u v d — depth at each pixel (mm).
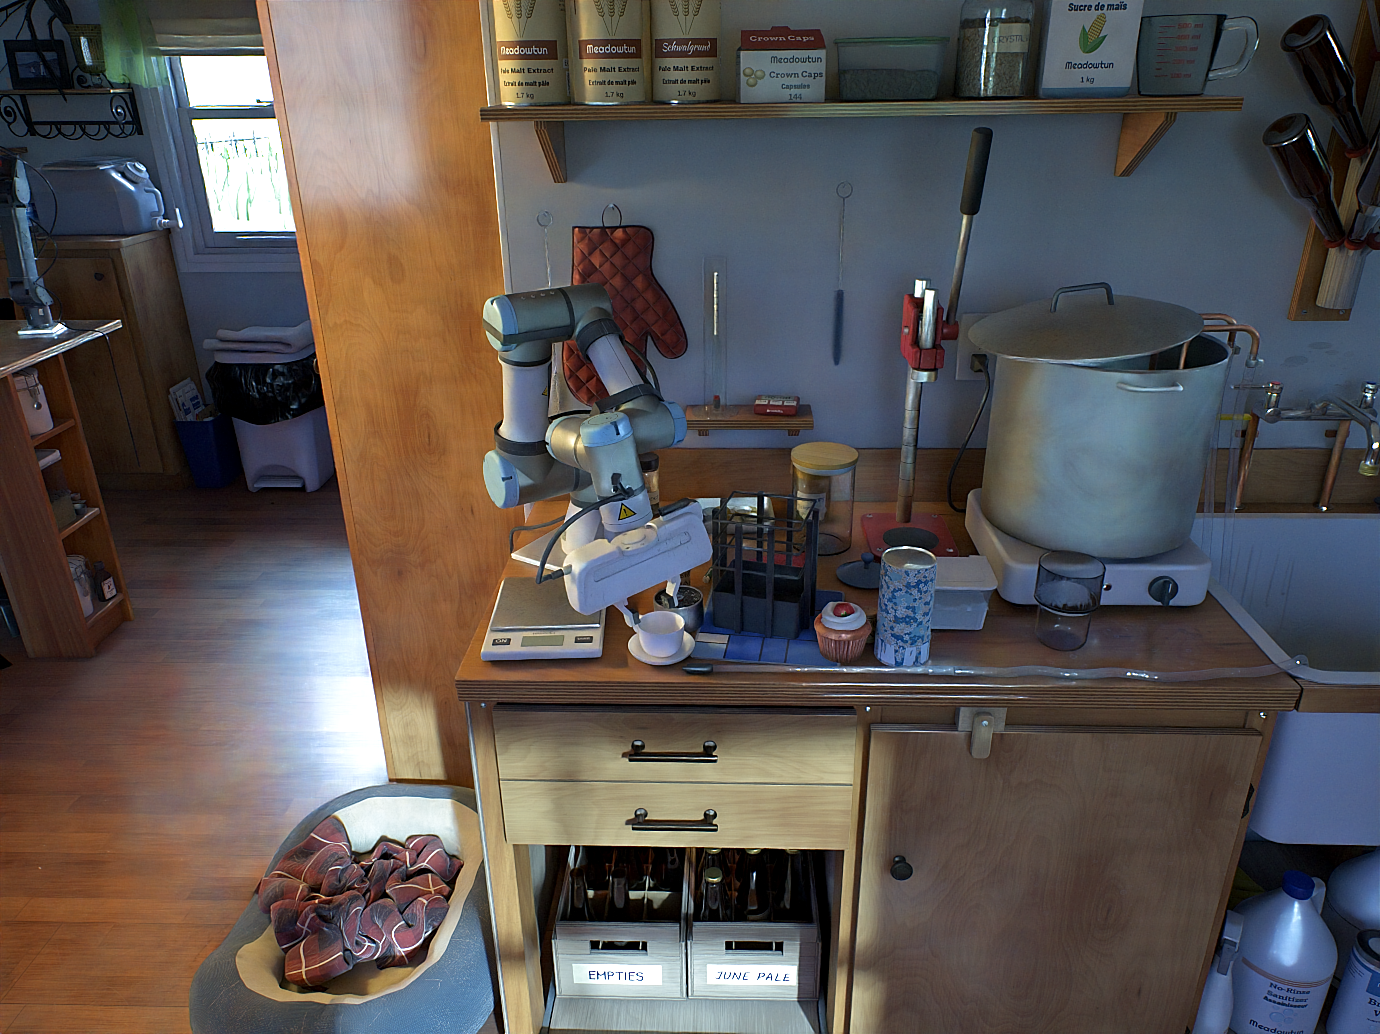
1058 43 1396
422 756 2279
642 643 1332
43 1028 1838
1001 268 1649
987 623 1416
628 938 1666
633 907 1830
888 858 1413
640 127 1582
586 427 1216
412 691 2208
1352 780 1360
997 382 1451
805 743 1340
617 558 1264
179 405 4084
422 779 2306
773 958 1679
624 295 1661
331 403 1941
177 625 3167
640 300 1664
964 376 1720
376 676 2195
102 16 3745
